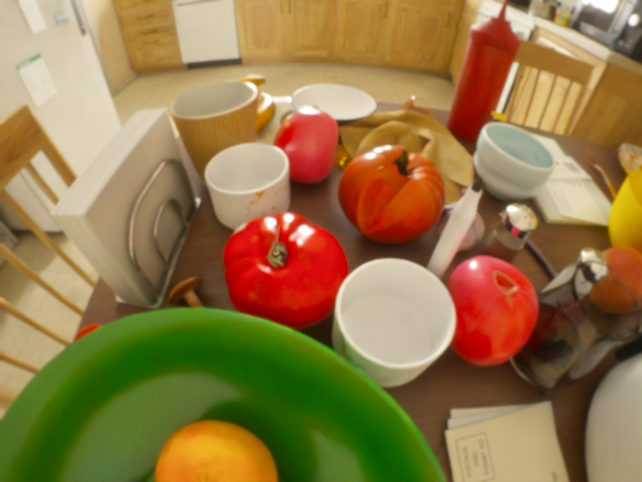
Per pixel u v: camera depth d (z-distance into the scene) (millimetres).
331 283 222
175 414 193
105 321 252
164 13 2157
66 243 1238
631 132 1052
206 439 141
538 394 220
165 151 269
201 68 2693
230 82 337
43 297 1039
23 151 326
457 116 458
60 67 1002
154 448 179
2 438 112
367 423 167
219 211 298
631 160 485
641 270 220
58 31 929
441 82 2603
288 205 326
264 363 197
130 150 213
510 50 340
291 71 2558
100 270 221
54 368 145
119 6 2031
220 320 178
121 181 206
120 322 166
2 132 284
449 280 227
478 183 168
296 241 233
